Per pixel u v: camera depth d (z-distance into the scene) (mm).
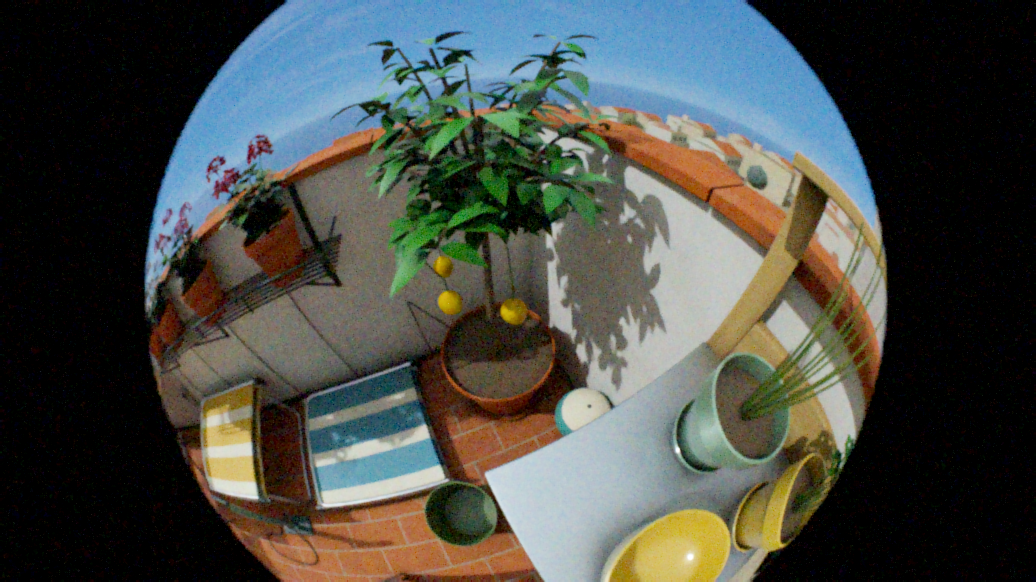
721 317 393
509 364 915
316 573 382
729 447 154
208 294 401
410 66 348
